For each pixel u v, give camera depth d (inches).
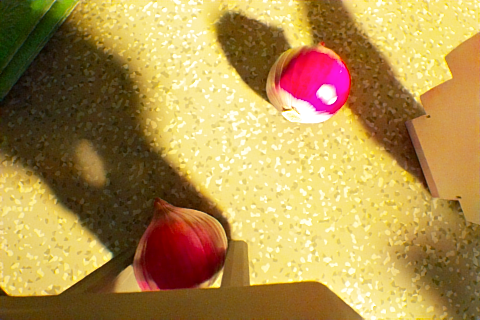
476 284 4.38
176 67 4.93
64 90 4.79
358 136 4.79
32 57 4.71
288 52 3.74
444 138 3.99
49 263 4.25
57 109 4.72
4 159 4.53
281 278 4.32
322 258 4.39
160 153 4.63
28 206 4.40
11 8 4.17
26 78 4.81
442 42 5.20
